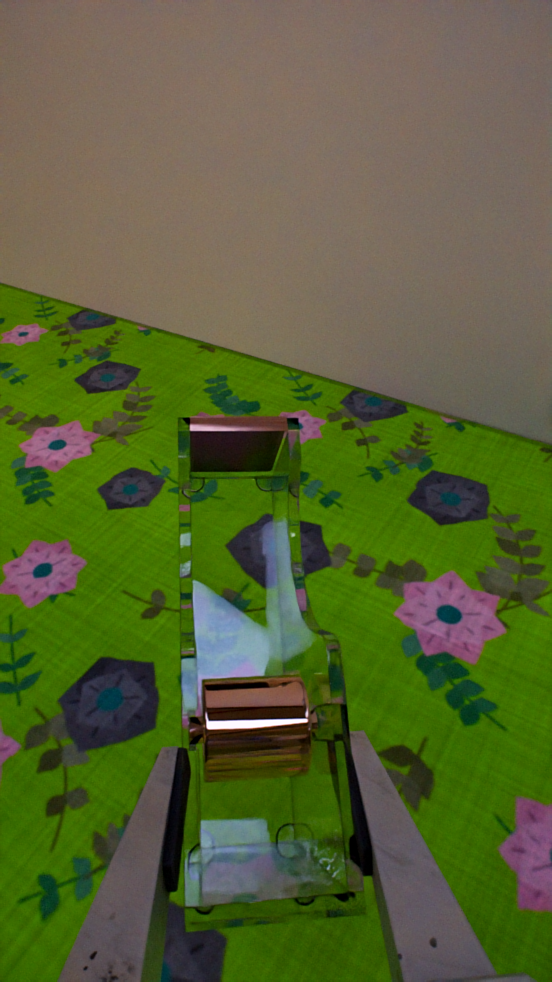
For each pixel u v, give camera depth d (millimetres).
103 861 255
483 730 290
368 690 307
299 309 491
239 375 525
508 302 400
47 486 430
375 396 494
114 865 118
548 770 275
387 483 419
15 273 661
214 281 521
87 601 355
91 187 534
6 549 387
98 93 476
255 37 389
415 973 94
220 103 427
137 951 101
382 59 358
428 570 362
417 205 396
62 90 492
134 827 127
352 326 474
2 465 449
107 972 98
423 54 346
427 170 380
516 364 421
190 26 407
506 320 408
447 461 433
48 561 379
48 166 547
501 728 290
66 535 394
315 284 470
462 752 283
